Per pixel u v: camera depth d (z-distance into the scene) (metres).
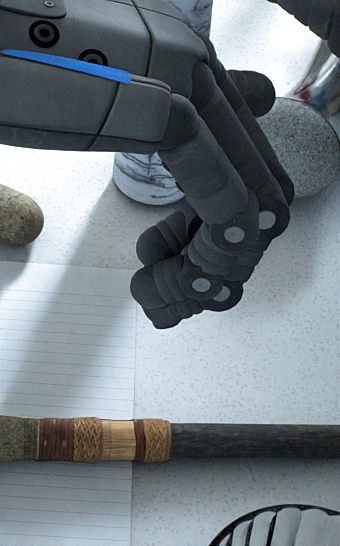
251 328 0.772
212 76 0.430
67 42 0.412
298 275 0.802
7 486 0.688
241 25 0.954
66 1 0.426
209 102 0.430
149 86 0.408
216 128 0.432
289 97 0.822
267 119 0.808
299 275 0.802
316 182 0.816
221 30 0.948
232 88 0.452
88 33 0.415
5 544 0.666
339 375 0.755
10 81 0.400
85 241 0.805
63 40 0.412
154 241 0.492
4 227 0.782
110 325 0.764
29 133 0.404
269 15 0.964
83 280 0.784
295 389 0.746
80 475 0.696
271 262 0.807
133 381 0.739
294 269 0.805
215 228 0.430
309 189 0.821
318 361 0.761
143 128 0.406
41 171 0.840
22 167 0.841
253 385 0.746
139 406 0.729
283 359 0.759
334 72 0.854
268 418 0.732
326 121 0.806
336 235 0.827
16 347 0.747
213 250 0.436
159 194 0.818
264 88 0.502
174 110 0.410
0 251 0.794
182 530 0.681
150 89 0.408
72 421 0.693
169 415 0.727
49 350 0.748
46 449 0.686
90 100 0.403
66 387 0.732
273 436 0.704
